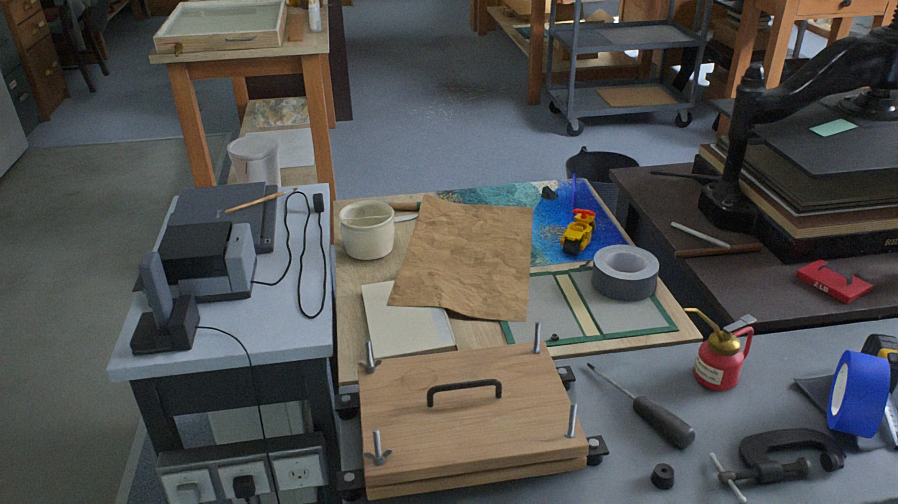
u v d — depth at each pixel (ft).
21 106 12.808
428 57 16.986
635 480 3.087
